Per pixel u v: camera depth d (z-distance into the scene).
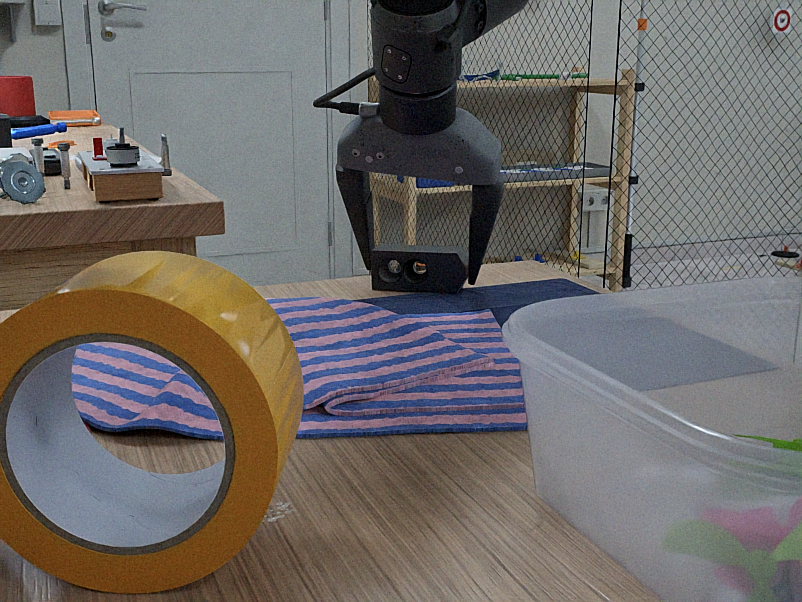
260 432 0.325
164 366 0.577
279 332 0.367
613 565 0.363
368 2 3.408
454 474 0.439
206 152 3.315
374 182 3.511
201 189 0.884
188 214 0.813
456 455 0.460
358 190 0.712
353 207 0.726
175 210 0.808
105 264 0.356
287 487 0.426
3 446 0.331
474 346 0.604
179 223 0.812
